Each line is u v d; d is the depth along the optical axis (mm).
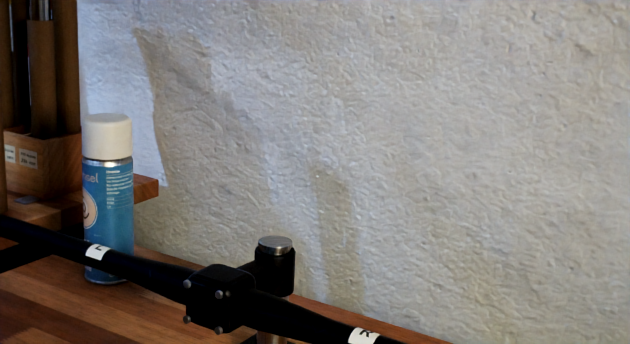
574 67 1020
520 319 1175
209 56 1330
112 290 997
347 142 1245
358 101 1211
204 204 1455
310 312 692
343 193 1276
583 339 1133
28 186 1304
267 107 1298
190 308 731
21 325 903
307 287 1383
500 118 1098
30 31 1250
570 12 998
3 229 868
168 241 1520
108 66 1470
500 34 1054
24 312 933
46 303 956
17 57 1350
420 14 1104
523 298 1164
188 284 723
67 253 822
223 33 1293
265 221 1387
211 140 1394
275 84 1276
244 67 1298
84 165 980
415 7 1104
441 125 1148
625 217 1052
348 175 1259
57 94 1316
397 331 929
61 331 894
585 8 987
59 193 1314
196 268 1070
